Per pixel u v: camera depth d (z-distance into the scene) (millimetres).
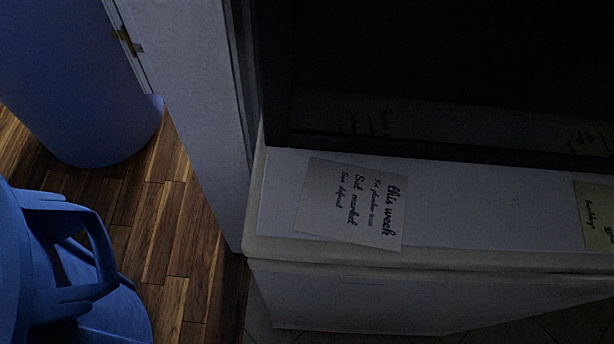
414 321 745
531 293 460
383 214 349
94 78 981
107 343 672
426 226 346
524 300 506
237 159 641
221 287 1110
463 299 504
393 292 471
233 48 429
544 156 334
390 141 330
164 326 1040
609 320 1114
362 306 586
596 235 350
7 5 706
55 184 1230
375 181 365
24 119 1025
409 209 354
